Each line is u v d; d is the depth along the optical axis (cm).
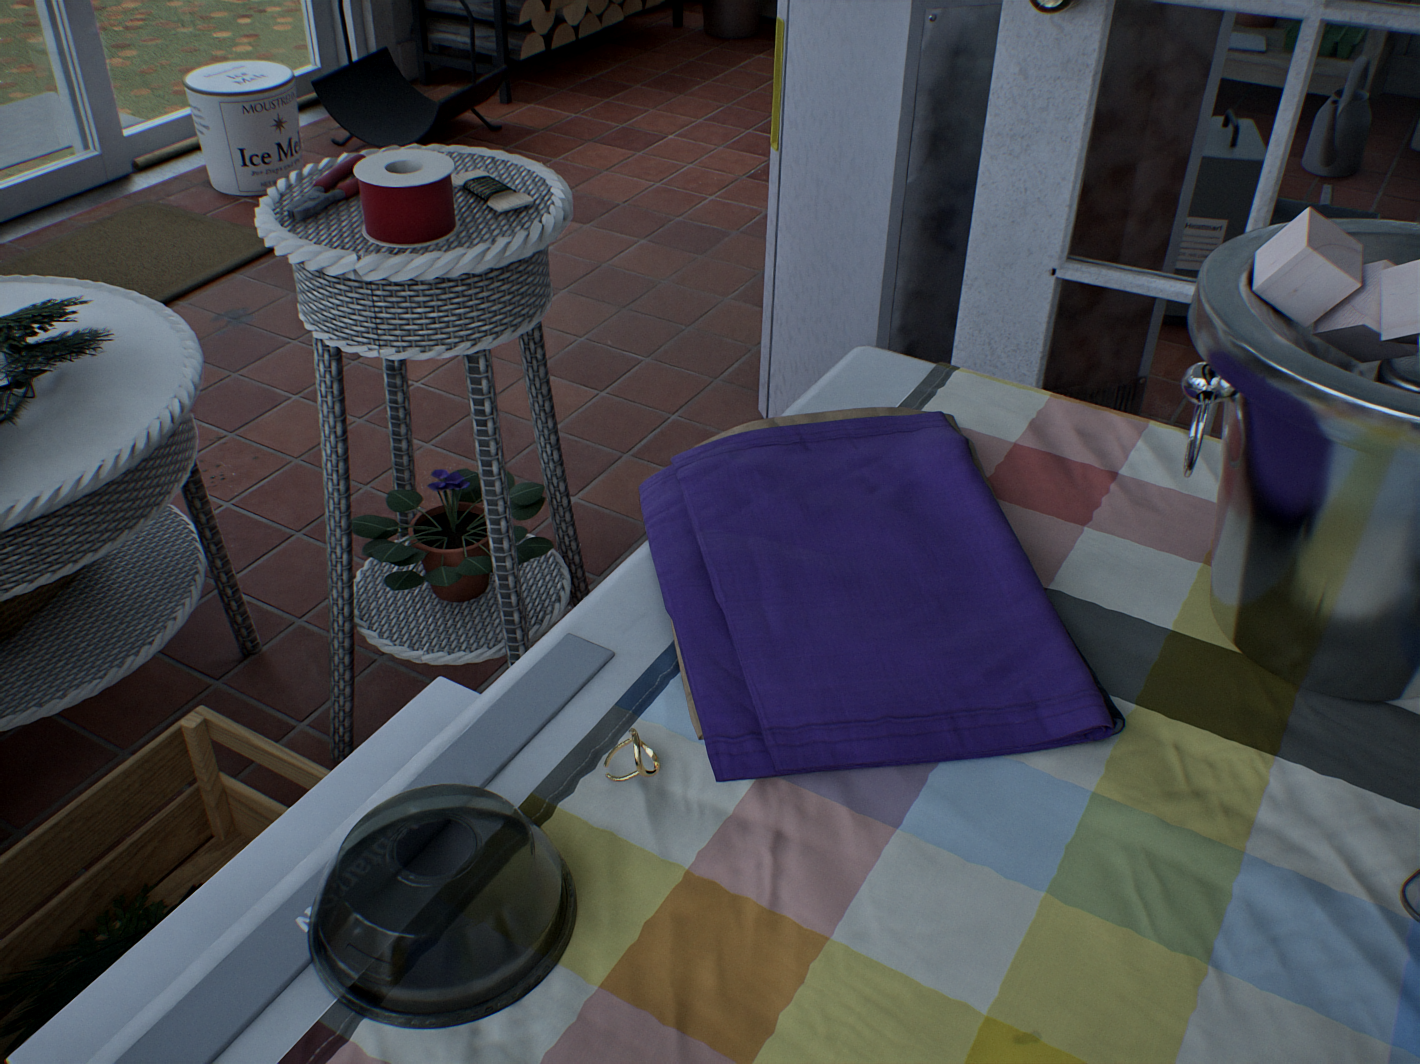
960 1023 47.4
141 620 171.2
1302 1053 46.7
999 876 52.8
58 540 146.7
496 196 140.2
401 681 186.2
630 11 419.5
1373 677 59.6
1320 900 52.1
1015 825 54.9
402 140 350.4
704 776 56.8
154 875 155.4
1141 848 54.1
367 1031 46.7
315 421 242.0
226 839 161.7
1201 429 60.0
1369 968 49.6
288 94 320.3
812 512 70.6
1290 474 55.6
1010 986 48.7
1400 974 49.4
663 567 67.3
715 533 69.0
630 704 60.3
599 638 64.2
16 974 141.6
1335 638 58.7
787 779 56.8
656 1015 47.4
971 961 49.5
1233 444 59.1
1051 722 58.0
